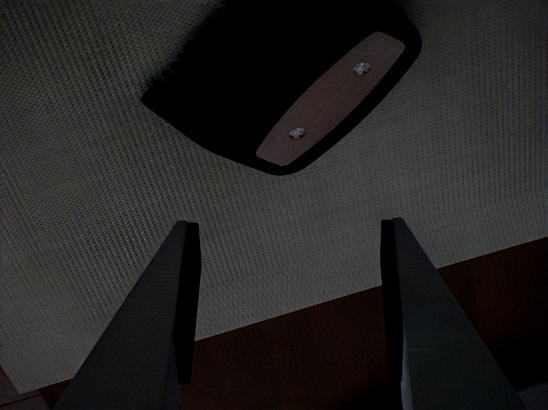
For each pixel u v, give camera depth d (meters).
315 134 0.304
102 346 0.211
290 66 0.286
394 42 0.287
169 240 0.237
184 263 0.233
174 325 0.218
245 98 0.291
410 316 0.216
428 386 0.200
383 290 0.237
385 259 0.232
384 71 0.293
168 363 0.208
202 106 0.294
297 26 0.279
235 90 0.290
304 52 0.283
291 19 0.279
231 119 0.295
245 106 0.292
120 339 0.212
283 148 0.305
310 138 0.304
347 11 0.277
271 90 0.290
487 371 0.203
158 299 0.222
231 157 0.303
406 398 0.211
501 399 0.197
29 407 1.891
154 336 0.213
